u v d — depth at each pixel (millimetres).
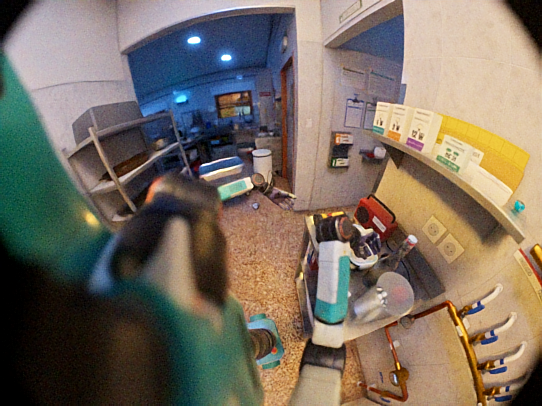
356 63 884
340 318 223
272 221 1966
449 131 207
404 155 457
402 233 493
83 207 68
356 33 487
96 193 615
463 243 209
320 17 614
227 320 118
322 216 643
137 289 52
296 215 2030
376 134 386
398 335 399
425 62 194
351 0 277
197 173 3210
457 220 239
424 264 356
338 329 208
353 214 720
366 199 616
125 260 63
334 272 256
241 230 1865
